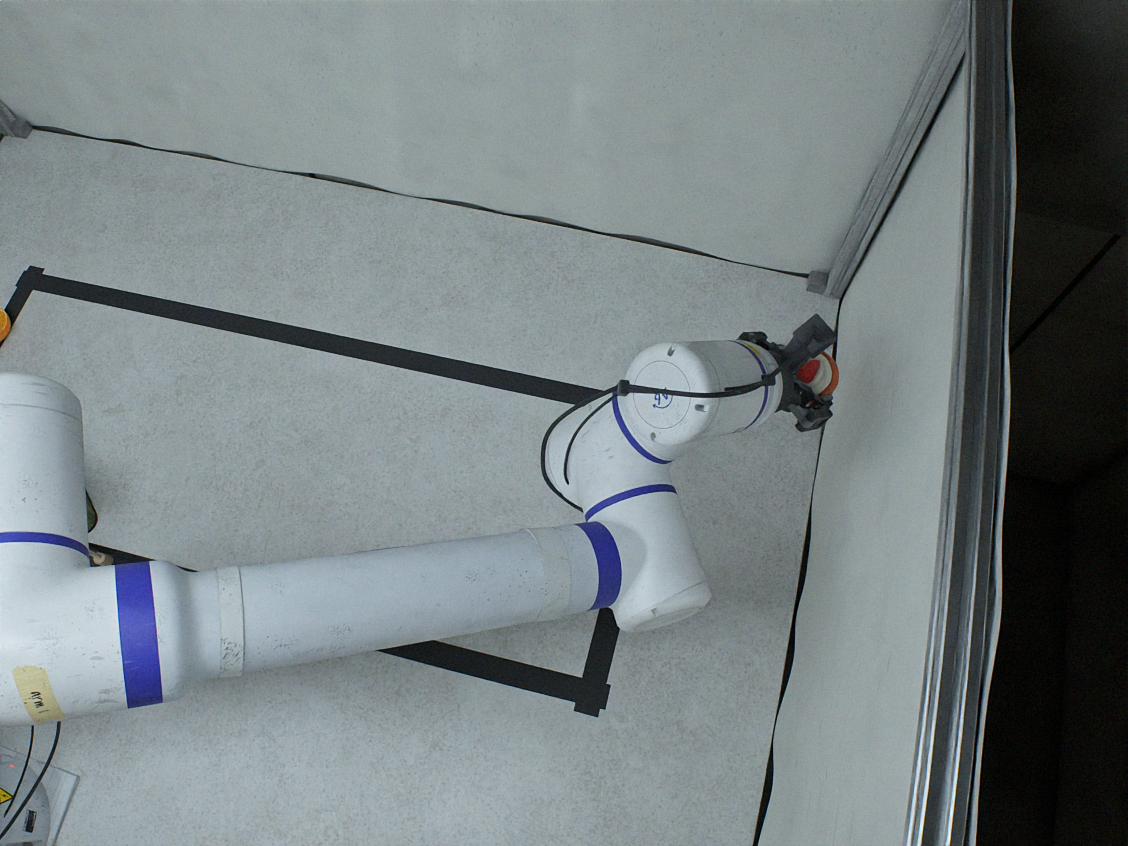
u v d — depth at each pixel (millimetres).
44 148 1617
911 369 915
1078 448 1852
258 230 1519
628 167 1334
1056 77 1020
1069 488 2048
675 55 1106
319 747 1156
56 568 599
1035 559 1976
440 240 1502
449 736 1161
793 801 991
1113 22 926
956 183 901
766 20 1022
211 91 1409
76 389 1391
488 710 1175
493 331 1424
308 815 1118
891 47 998
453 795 1129
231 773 1141
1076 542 1934
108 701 595
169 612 610
